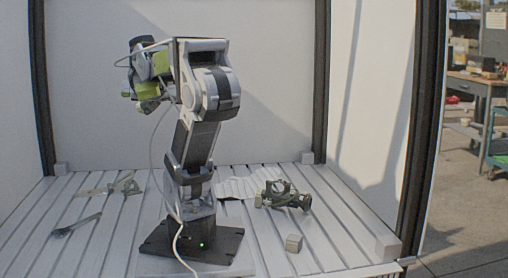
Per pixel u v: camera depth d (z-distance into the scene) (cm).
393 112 78.2
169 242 69.7
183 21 107.4
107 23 103.7
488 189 281.7
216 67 56.9
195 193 67.7
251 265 65.6
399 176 76.5
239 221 81.8
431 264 188.2
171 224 68.0
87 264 65.6
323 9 109.2
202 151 65.0
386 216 82.4
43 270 62.0
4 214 79.2
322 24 110.2
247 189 101.3
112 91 109.1
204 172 67.9
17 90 90.4
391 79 78.1
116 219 84.1
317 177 110.9
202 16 107.9
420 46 60.3
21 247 69.3
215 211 70.6
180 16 106.9
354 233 78.9
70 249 70.1
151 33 106.7
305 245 74.8
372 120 88.3
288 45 114.3
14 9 85.6
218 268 64.5
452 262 187.8
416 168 63.4
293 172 115.0
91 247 71.6
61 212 85.6
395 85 76.6
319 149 121.4
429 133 62.8
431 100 61.5
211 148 65.7
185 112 59.7
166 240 71.6
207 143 64.2
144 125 113.4
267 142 121.2
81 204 90.7
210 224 70.0
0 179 78.8
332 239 76.8
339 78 107.5
